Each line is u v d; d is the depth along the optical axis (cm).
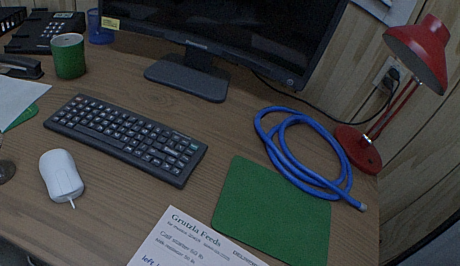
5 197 44.6
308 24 33.1
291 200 46.2
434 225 64.6
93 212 43.9
